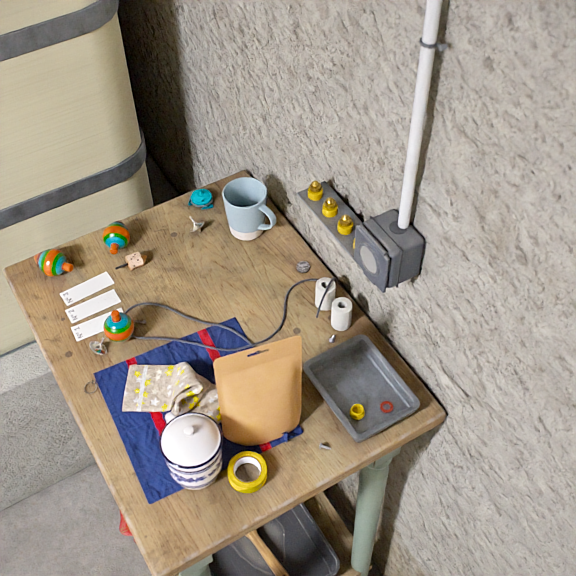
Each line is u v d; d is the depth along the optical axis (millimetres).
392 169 1135
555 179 854
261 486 1201
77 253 1499
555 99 806
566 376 978
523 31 804
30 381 1810
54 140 1551
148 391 1302
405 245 1115
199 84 1708
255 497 1194
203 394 1296
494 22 838
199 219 1550
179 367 1313
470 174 983
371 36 1052
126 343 1370
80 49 1451
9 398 1811
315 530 1809
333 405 1262
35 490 2106
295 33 1234
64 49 1435
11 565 2001
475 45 876
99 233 1530
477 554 1412
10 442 1918
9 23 1350
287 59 1296
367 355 1346
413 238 1123
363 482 1483
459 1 870
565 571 1178
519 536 1258
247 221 1463
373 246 1123
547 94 813
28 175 1573
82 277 1463
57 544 2033
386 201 1184
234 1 1380
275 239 1516
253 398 1167
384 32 1026
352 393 1301
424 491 1515
